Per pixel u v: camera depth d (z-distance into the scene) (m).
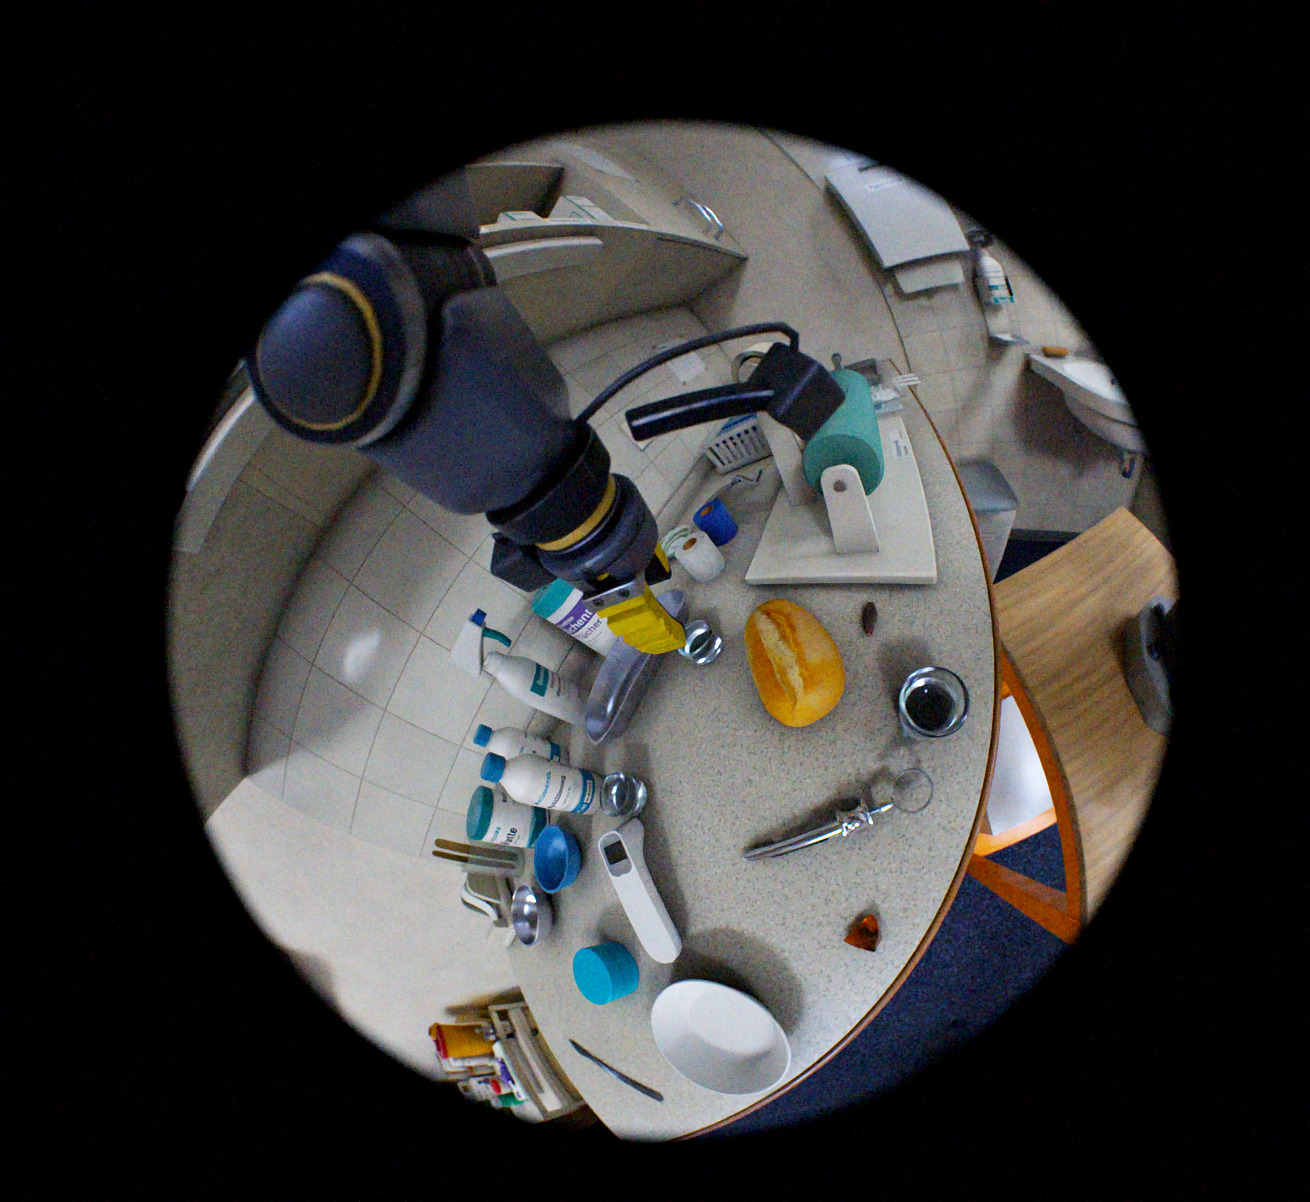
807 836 0.138
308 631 0.173
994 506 0.429
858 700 0.181
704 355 0.653
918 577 0.173
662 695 0.333
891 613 0.194
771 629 0.210
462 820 0.344
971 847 0.069
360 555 0.228
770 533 0.335
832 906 0.104
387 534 0.254
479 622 0.289
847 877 0.112
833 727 0.183
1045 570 0.140
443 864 0.305
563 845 0.278
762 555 0.322
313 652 0.180
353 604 0.228
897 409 0.312
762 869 0.151
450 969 0.221
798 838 0.142
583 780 0.283
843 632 0.220
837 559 0.240
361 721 0.237
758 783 0.198
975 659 0.124
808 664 0.175
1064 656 0.101
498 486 0.051
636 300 0.376
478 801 0.277
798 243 0.234
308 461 0.088
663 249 0.204
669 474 0.612
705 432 0.686
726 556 0.411
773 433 0.253
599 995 0.099
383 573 0.259
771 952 0.102
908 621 0.179
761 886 0.142
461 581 0.349
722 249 0.261
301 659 0.164
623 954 0.142
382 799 0.244
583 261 0.148
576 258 0.136
